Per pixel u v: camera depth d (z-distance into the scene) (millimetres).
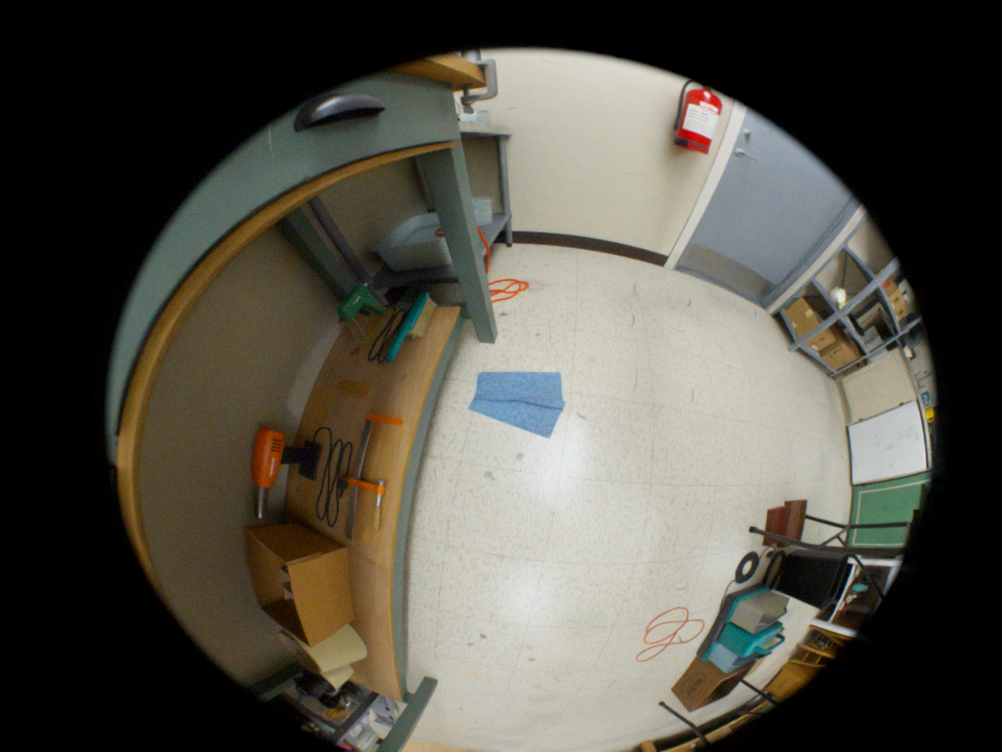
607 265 988
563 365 784
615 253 1016
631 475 658
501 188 651
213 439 222
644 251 938
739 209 411
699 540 566
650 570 549
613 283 933
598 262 996
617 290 915
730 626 323
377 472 467
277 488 439
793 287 605
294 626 166
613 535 600
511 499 649
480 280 509
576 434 706
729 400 727
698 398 733
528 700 322
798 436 651
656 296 909
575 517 625
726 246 700
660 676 318
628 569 557
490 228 750
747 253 658
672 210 606
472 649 457
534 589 551
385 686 205
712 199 426
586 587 546
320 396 539
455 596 542
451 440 710
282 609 196
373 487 436
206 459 194
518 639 478
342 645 227
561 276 948
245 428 332
